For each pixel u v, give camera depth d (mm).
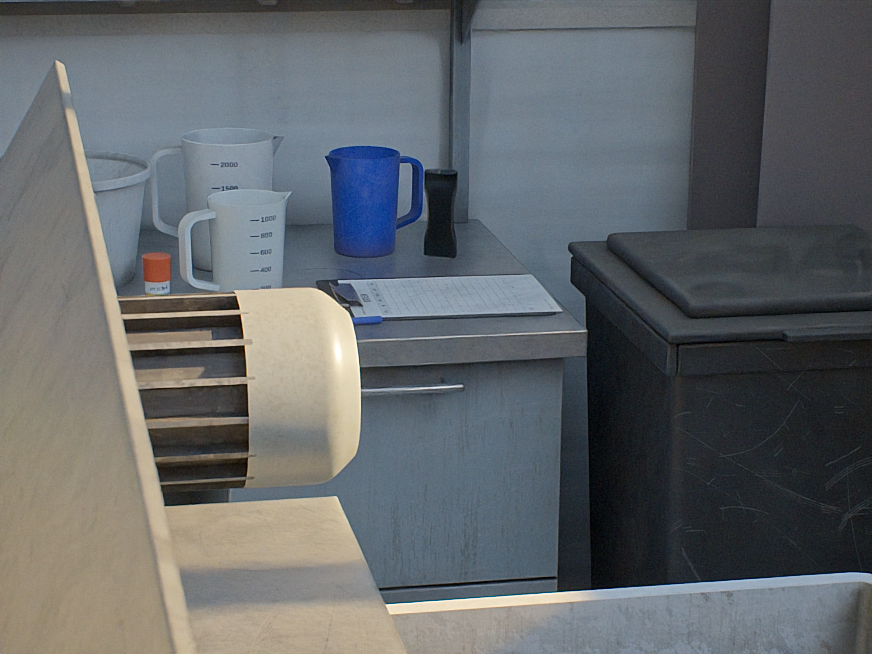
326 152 3549
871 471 2904
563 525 3820
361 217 3320
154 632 440
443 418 2996
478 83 3570
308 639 1051
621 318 2976
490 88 3576
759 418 2845
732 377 2818
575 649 1373
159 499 509
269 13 3457
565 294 3702
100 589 499
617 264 3095
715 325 2786
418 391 2931
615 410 3104
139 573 473
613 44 3598
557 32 3573
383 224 3335
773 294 2844
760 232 3192
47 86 1118
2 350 818
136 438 547
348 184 3309
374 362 2911
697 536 2881
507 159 3615
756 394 2833
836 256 3052
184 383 1300
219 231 2990
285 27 3468
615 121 3635
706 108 3636
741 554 2903
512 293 3131
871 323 2810
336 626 1066
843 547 2932
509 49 3564
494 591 3084
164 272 2986
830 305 2845
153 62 3453
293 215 3567
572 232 3674
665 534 2903
